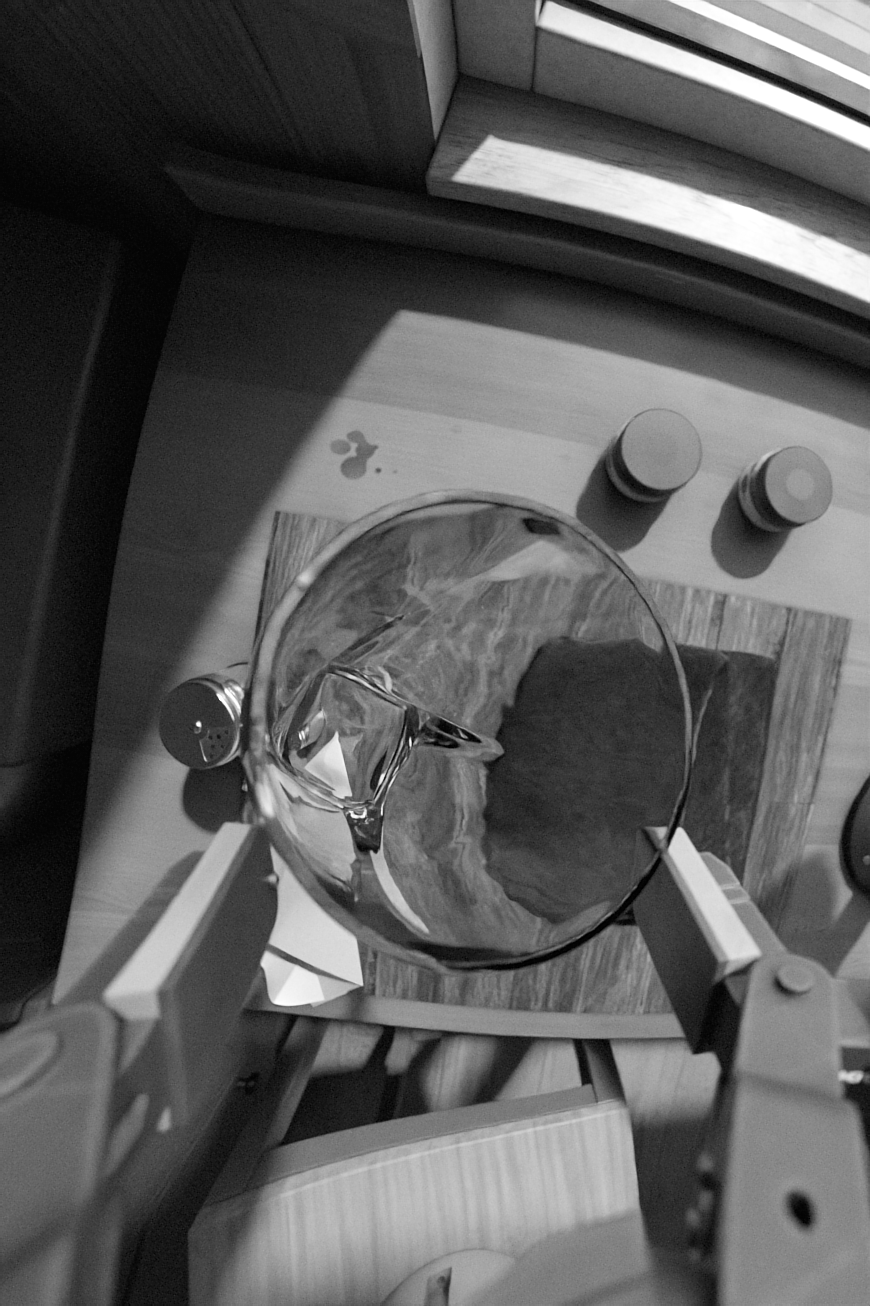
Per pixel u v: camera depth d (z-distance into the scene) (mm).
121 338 382
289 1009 365
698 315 420
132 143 333
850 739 457
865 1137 65
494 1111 536
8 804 518
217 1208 455
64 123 329
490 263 386
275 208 328
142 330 403
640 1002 423
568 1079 1336
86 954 334
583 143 326
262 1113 533
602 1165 530
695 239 345
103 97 302
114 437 400
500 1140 504
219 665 354
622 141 331
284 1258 461
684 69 288
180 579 346
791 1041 58
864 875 452
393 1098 927
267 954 358
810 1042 58
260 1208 455
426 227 346
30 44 281
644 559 416
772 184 355
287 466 361
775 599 438
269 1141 510
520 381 394
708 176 345
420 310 377
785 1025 60
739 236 350
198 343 342
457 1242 497
